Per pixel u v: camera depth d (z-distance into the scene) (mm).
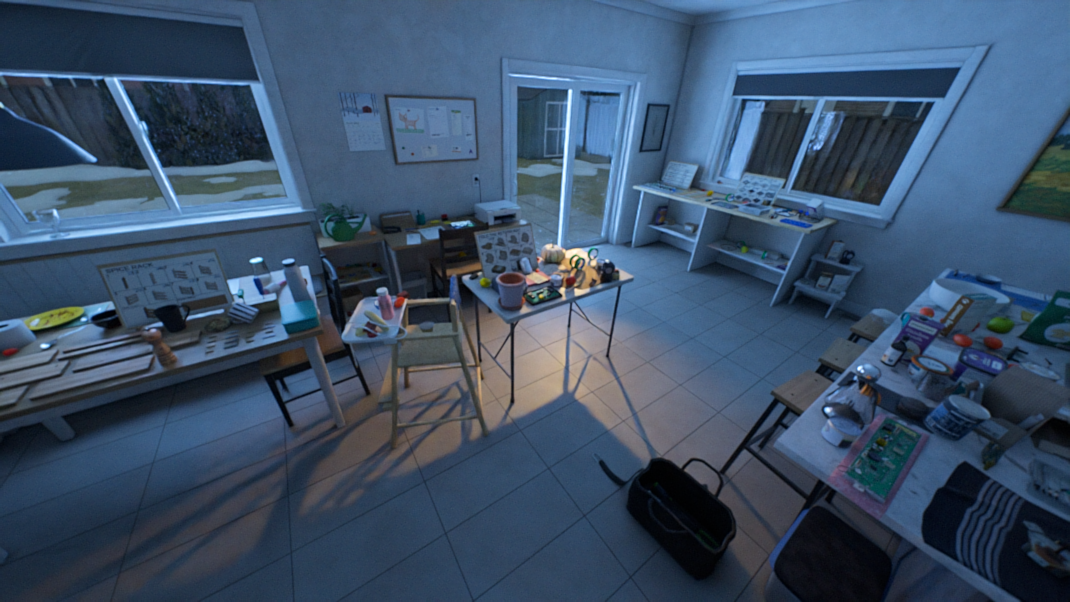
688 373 2633
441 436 2069
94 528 1572
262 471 1839
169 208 2328
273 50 2206
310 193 2654
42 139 1232
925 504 872
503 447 2017
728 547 1592
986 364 1211
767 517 1715
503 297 1929
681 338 3031
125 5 1822
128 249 2210
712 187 4365
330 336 2158
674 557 1534
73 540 1526
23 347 1533
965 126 2634
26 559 1457
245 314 1699
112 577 1415
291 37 2226
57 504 1655
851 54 3034
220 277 1828
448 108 2942
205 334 1660
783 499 1798
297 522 1625
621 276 2399
